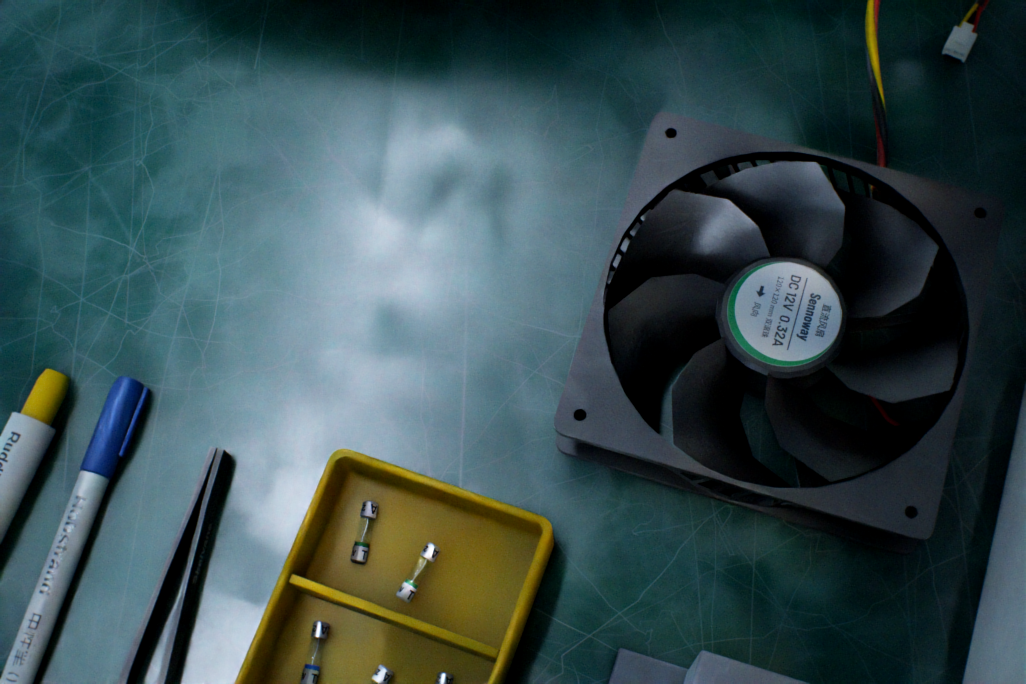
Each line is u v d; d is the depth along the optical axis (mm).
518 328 452
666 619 416
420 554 419
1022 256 452
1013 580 368
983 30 484
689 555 422
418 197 472
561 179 471
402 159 477
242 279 464
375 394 447
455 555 423
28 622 416
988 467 427
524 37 493
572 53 489
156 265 468
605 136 476
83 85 495
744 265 432
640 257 445
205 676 417
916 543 417
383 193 473
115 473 442
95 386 453
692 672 368
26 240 474
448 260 463
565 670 412
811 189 442
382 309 457
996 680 356
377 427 443
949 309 434
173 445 444
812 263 431
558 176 472
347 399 447
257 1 504
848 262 455
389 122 483
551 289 457
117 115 490
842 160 441
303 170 478
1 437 435
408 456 439
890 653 409
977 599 413
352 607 408
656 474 429
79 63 499
